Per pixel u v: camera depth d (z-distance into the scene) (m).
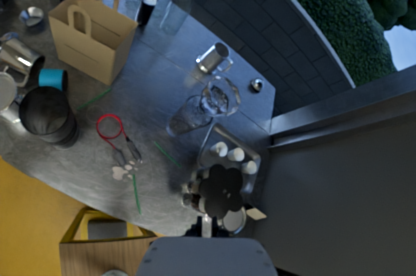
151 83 0.619
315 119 0.684
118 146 0.511
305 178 0.645
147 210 0.507
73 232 0.594
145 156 0.548
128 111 0.553
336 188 0.515
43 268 0.838
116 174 0.487
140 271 0.090
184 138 0.636
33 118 0.311
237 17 1.694
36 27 0.431
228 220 0.519
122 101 0.549
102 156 0.479
